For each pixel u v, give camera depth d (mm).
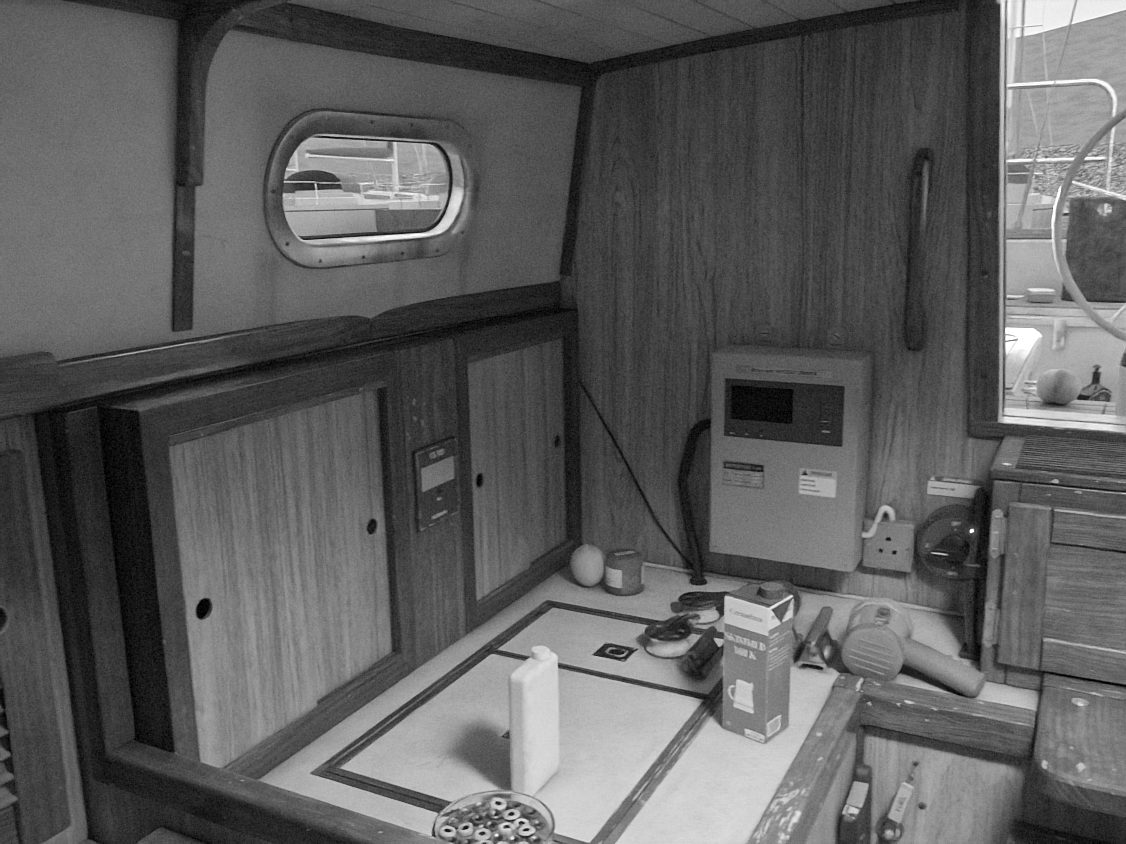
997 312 1603
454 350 1589
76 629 1124
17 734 1081
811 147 1696
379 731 1387
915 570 1753
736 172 1762
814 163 1699
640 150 1834
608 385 1955
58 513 1107
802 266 1741
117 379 1135
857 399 1642
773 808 1169
